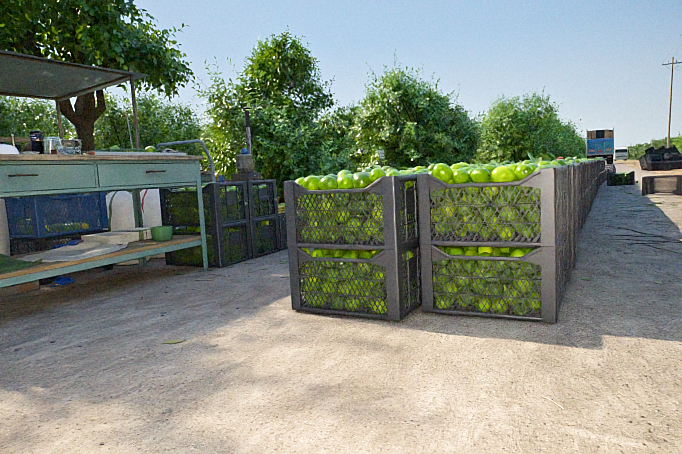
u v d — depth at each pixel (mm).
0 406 1428
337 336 1893
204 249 3376
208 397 1414
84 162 2597
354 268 2153
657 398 1260
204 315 2270
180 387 1492
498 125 21414
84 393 1486
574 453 1043
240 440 1180
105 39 8157
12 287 2931
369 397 1368
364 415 1263
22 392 1518
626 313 1957
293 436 1185
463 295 2046
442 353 1662
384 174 2008
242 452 1128
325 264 2154
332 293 2155
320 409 1313
